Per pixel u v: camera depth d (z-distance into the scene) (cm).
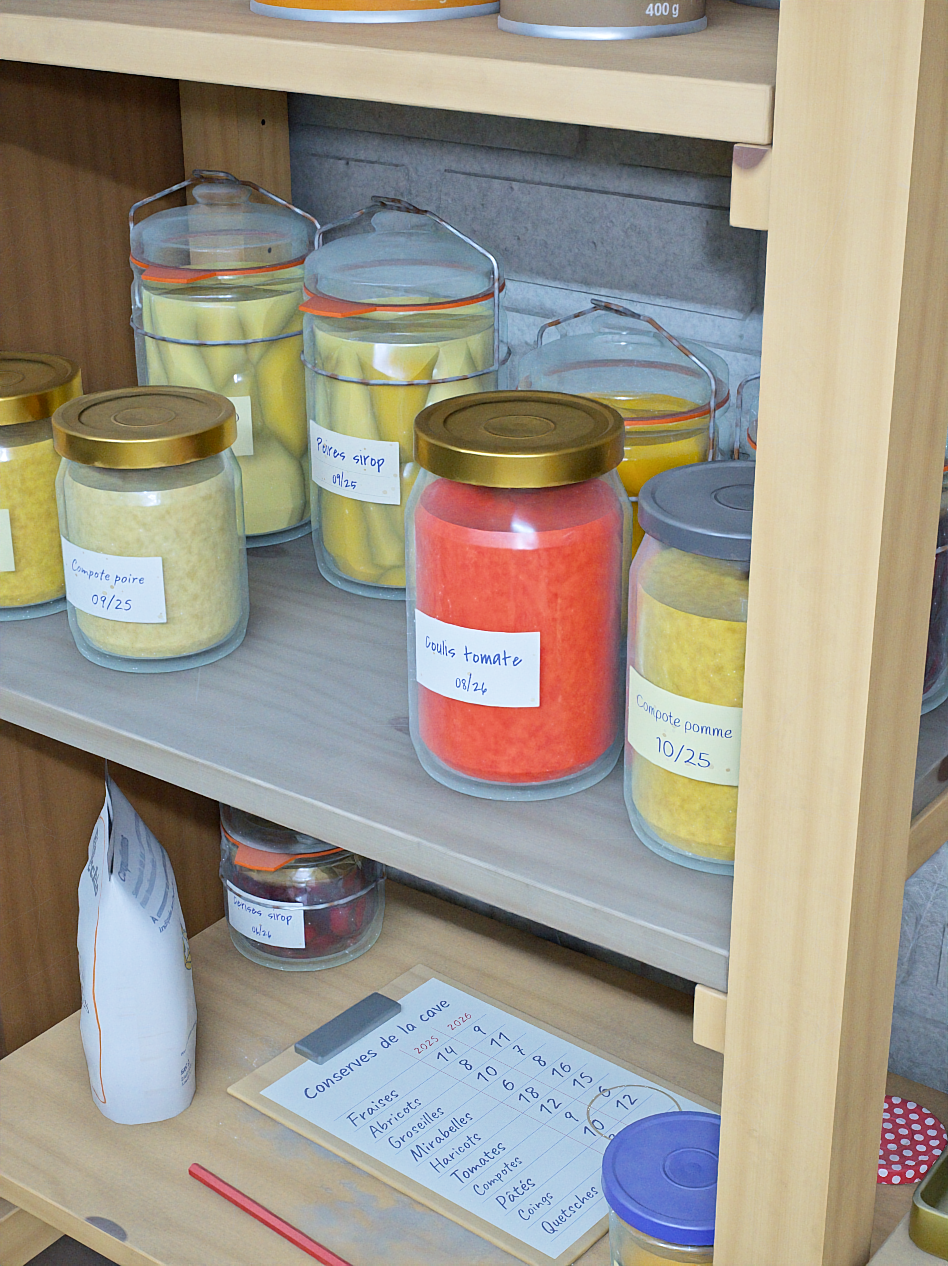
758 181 59.2
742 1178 72.6
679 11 68.2
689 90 59.7
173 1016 107.3
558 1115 108.7
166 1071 108.1
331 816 80.2
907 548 62.2
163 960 105.7
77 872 124.0
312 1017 118.1
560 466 74.6
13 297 108.8
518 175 110.3
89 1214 102.3
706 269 104.9
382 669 92.1
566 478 74.9
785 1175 71.3
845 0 55.3
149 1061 107.5
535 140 108.4
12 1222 121.3
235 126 113.2
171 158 116.1
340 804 80.3
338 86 67.5
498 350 95.5
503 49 65.5
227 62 70.1
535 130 108.1
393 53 65.7
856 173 56.8
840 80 56.2
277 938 121.1
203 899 134.9
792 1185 71.3
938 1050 112.7
